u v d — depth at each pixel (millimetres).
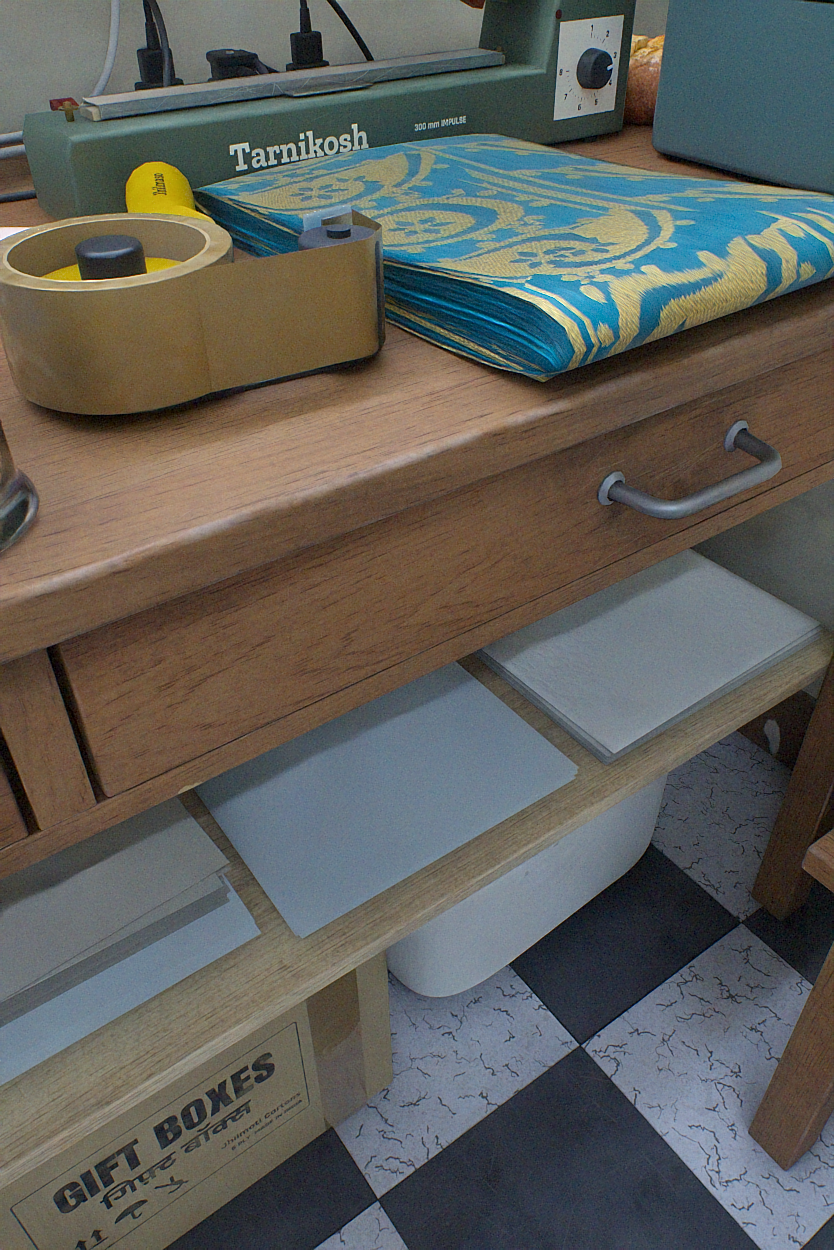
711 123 653
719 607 949
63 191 560
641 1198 877
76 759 383
